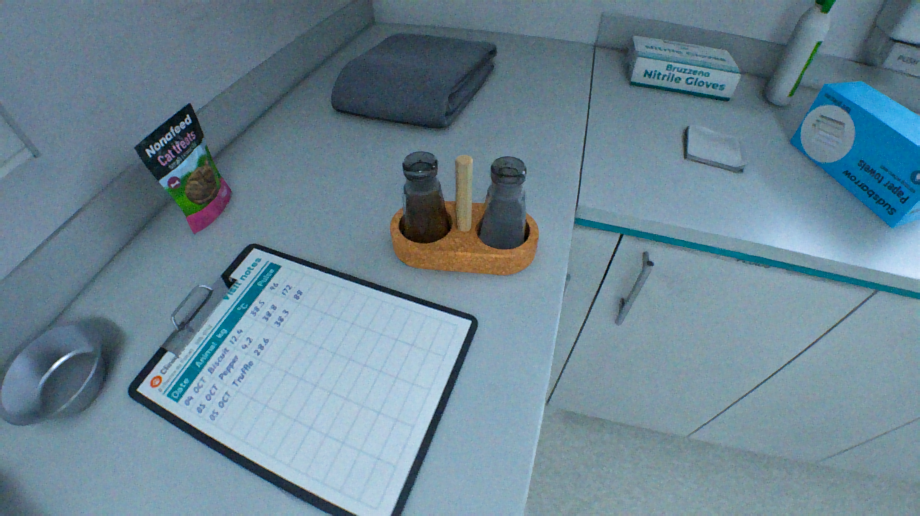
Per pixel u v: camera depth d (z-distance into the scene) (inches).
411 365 15.57
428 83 25.90
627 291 27.36
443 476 13.02
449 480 12.93
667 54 29.65
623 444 45.71
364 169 24.09
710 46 33.11
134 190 20.15
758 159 24.74
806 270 19.88
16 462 12.57
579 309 30.41
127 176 19.56
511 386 15.15
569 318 31.63
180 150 18.63
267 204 22.20
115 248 19.67
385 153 25.13
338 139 26.32
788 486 40.93
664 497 41.43
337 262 19.33
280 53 29.13
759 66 32.79
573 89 30.61
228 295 17.81
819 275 19.82
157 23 19.55
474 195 22.37
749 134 26.76
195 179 19.71
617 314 29.51
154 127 21.10
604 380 37.34
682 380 33.59
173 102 21.92
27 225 15.53
